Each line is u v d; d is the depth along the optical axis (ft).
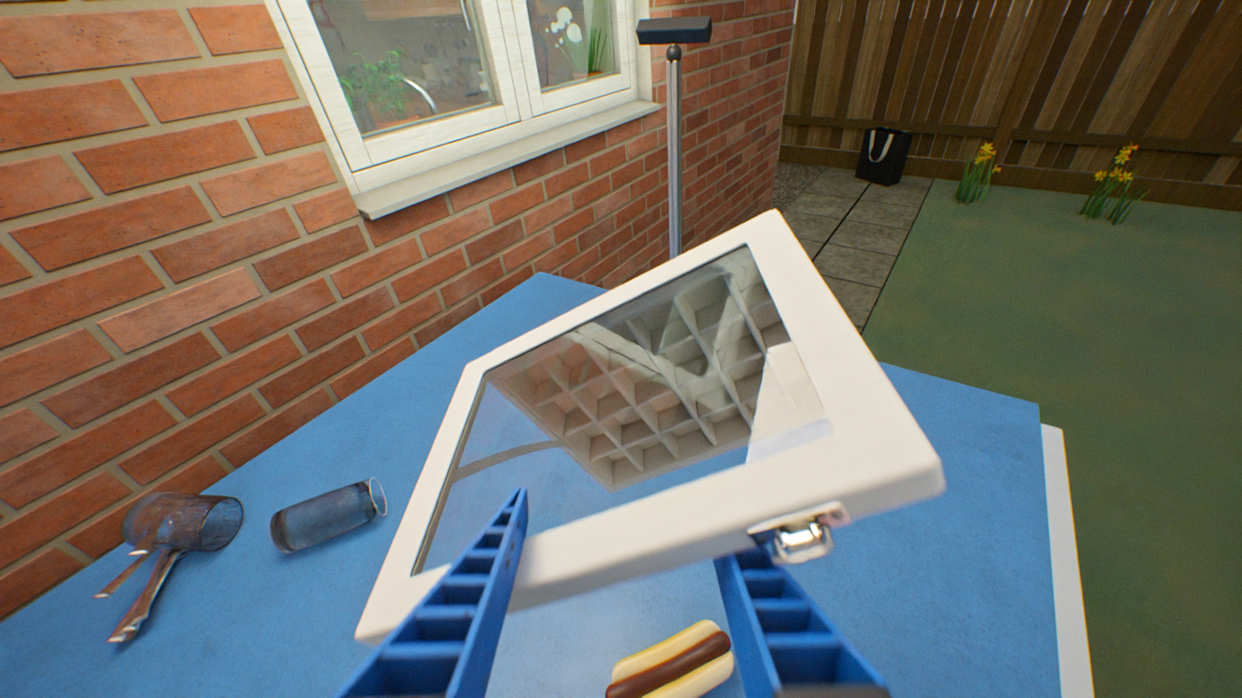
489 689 1.743
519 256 4.631
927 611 1.867
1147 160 10.621
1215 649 3.864
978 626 1.814
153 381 2.597
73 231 2.191
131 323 2.451
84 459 2.460
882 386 0.415
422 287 3.829
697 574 2.040
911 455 0.361
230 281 2.749
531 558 0.485
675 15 5.552
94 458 2.492
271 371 3.080
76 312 2.278
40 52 1.967
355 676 0.304
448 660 0.325
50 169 2.082
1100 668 3.807
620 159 5.516
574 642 1.853
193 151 2.448
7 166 1.986
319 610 2.012
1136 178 10.863
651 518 0.443
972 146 12.204
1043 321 7.542
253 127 2.622
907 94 12.348
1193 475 5.161
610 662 1.790
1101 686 3.712
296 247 2.982
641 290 0.768
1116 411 5.955
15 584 2.389
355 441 2.796
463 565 0.414
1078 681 1.665
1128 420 5.828
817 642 0.337
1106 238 9.655
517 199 4.386
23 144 2.002
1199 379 6.315
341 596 2.055
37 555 2.429
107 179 2.230
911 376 2.961
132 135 2.260
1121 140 10.592
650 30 2.479
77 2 2.011
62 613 2.068
